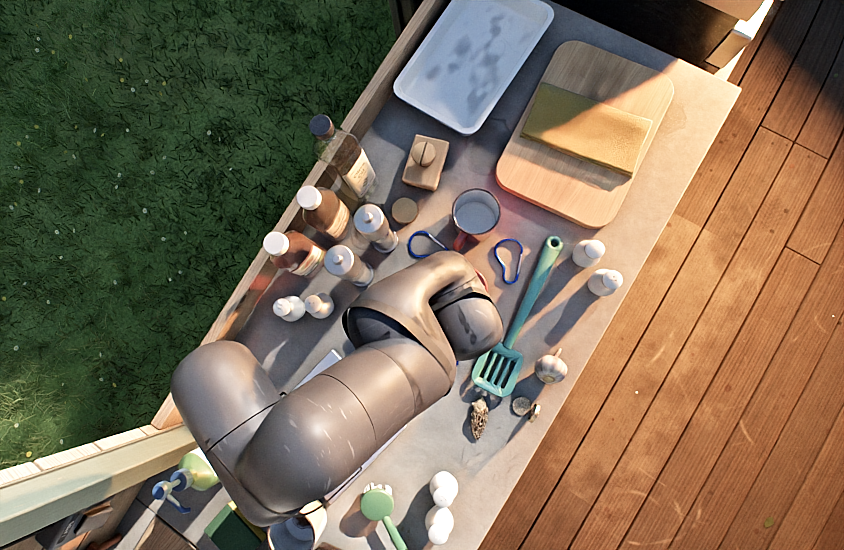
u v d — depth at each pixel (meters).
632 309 1.640
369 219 0.670
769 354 1.564
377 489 0.751
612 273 0.725
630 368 1.612
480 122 0.823
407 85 0.884
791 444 1.514
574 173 0.814
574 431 1.603
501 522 1.588
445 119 0.832
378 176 0.878
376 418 0.329
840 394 1.517
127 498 0.812
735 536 1.494
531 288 0.794
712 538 1.502
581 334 0.792
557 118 0.823
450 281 0.444
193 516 0.825
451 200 0.854
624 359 1.619
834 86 1.668
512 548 1.571
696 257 1.640
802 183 1.633
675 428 1.565
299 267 0.766
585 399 1.615
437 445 0.793
